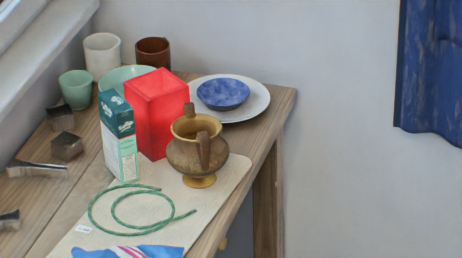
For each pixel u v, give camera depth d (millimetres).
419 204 3052
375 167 3034
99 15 3044
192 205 2561
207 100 2868
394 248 3146
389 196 3066
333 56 2905
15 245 2475
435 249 3109
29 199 2599
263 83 2951
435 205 3039
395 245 3140
